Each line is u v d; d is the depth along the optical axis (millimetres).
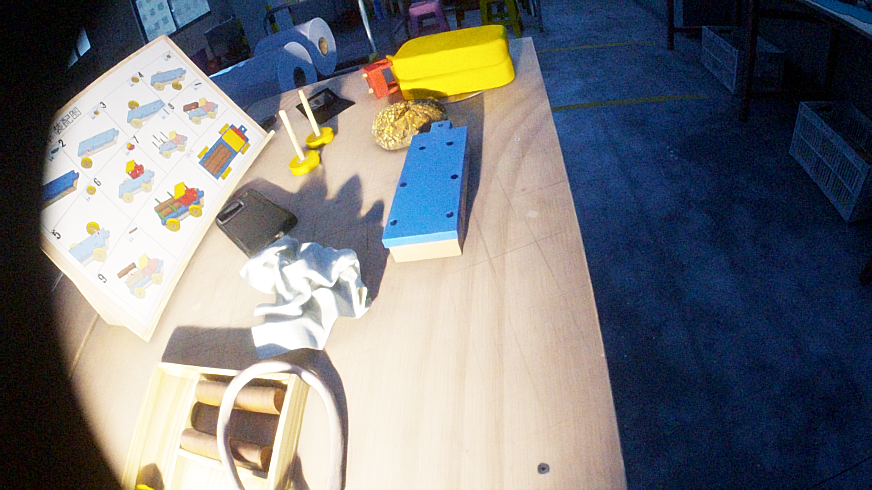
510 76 644
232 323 348
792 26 2019
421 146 472
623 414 986
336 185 501
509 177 454
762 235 1351
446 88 634
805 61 1997
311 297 354
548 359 286
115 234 339
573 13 3828
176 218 437
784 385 926
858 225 1279
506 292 338
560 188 427
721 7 2771
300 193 504
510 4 3111
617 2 4071
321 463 238
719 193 1555
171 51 502
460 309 331
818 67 1878
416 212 381
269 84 1136
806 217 1371
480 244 384
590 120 2109
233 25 4839
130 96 407
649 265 1349
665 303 1225
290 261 372
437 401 272
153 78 456
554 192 424
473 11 4484
